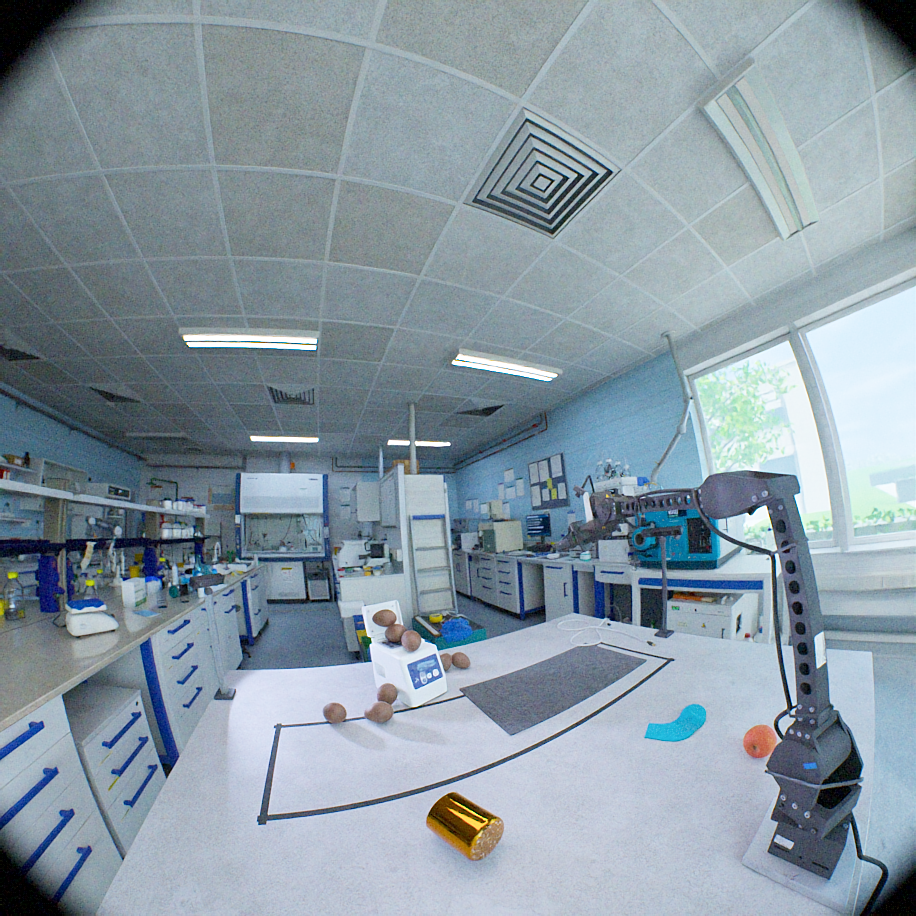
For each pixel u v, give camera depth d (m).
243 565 2.832
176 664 1.045
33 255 0.556
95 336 1.349
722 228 1.179
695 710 0.476
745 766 0.268
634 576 2.230
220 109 0.513
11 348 0.943
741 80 0.396
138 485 4.323
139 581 1.206
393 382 3.271
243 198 0.939
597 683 0.731
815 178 0.644
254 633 2.791
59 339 1.171
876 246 0.792
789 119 0.458
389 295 1.913
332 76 0.540
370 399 3.653
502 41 0.479
